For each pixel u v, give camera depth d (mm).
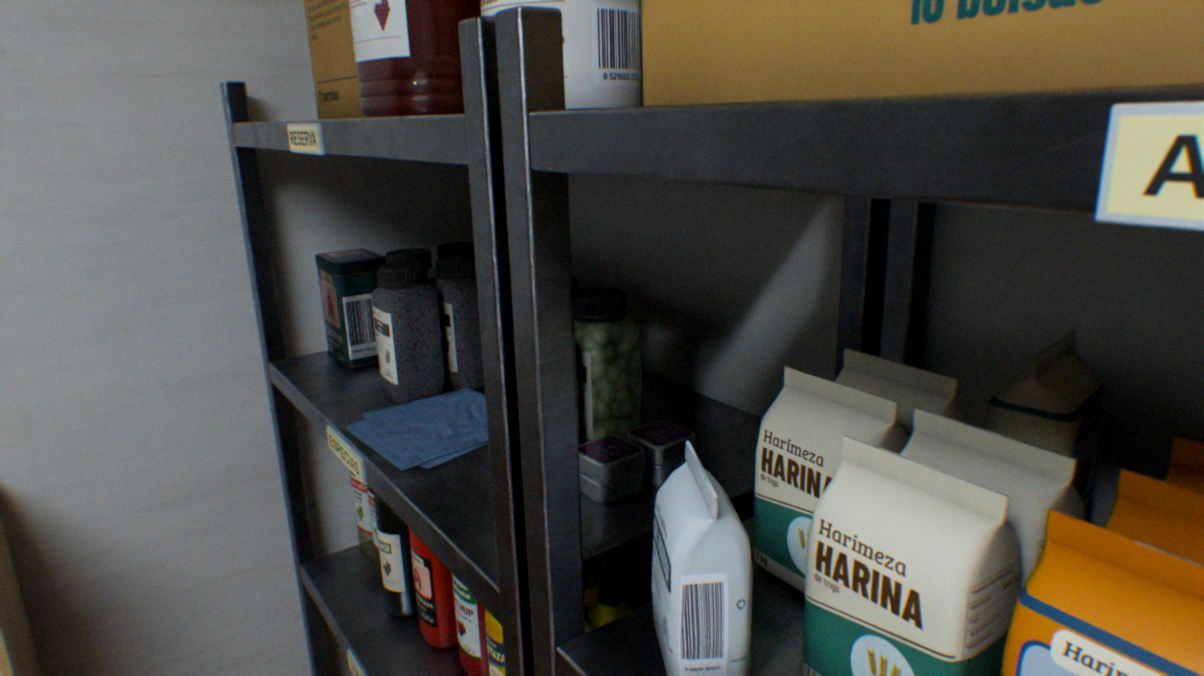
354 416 1023
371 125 682
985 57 315
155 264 1203
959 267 737
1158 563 358
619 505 771
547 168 457
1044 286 676
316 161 1310
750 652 557
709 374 1063
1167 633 343
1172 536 410
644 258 1135
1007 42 307
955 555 415
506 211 529
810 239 877
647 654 558
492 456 593
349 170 1345
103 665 1281
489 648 993
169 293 1223
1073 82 291
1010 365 714
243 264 1277
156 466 1265
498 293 540
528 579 609
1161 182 203
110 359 1194
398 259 1134
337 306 1199
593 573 692
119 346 1198
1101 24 280
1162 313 606
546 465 530
